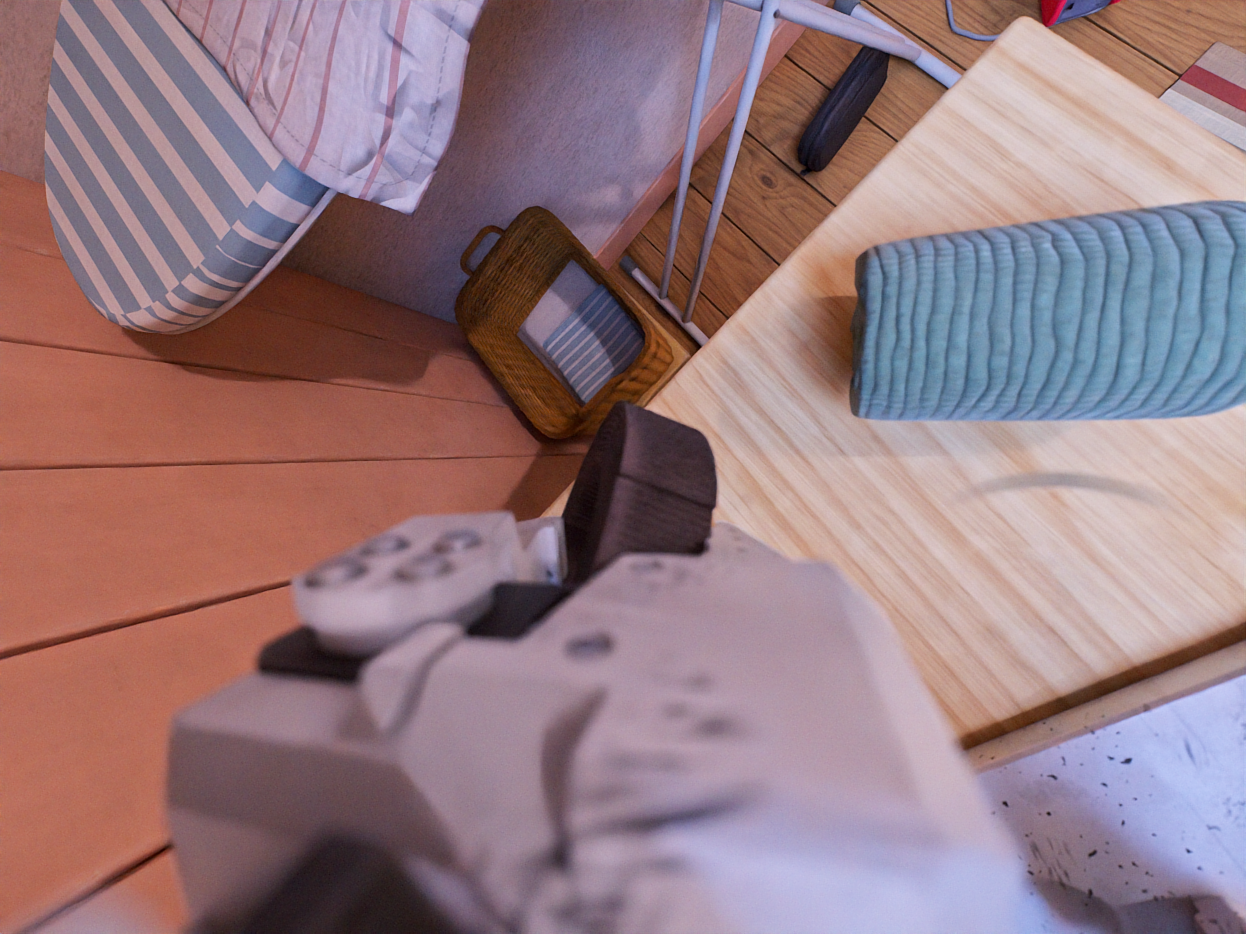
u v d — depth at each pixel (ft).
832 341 0.618
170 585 0.983
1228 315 0.349
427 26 0.750
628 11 2.347
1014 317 0.396
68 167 1.153
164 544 1.028
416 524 0.250
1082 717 0.515
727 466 0.677
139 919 0.672
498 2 1.957
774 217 3.354
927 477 0.584
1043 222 0.431
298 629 0.188
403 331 2.572
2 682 0.736
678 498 0.341
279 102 0.842
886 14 3.046
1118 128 0.504
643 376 2.586
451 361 2.732
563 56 2.306
